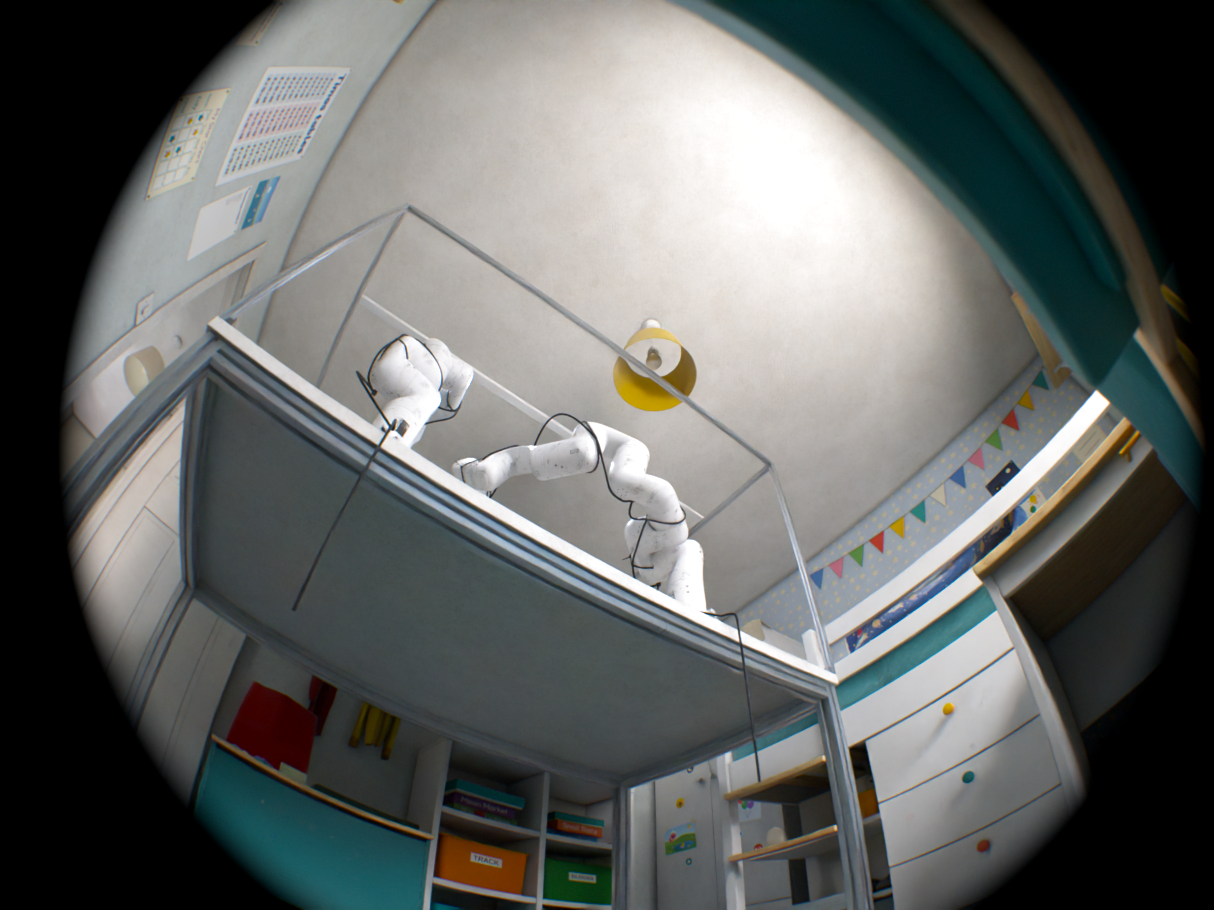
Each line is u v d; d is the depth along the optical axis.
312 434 0.724
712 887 1.622
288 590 1.043
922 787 0.959
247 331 2.018
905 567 2.497
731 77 1.625
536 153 1.820
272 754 1.124
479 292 2.167
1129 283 0.171
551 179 1.888
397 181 1.843
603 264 2.109
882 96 0.156
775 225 1.995
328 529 0.912
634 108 1.717
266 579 1.026
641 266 2.115
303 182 1.645
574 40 1.532
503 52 1.545
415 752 1.722
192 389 0.612
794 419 2.550
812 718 1.431
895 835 0.917
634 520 1.345
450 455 2.672
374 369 1.025
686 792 2.138
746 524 2.956
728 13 0.143
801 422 2.560
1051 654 0.849
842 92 0.161
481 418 2.542
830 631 1.559
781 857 1.278
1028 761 0.752
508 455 1.375
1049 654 0.854
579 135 1.782
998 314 2.158
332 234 1.951
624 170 1.873
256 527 0.920
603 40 1.536
